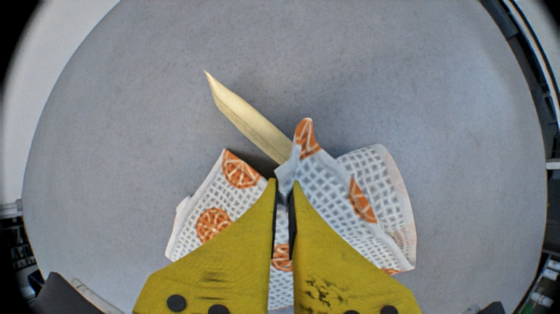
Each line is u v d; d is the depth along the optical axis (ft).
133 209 0.601
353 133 0.623
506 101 0.650
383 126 0.626
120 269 0.593
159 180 0.606
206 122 0.614
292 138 0.619
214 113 0.615
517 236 0.640
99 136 0.602
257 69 0.620
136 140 0.607
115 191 0.600
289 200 0.310
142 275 0.596
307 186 0.385
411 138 0.628
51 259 0.558
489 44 0.657
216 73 0.617
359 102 0.626
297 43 0.625
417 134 0.628
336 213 0.412
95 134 0.601
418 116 0.630
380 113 0.626
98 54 0.606
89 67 0.603
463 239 0.627
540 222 0.657
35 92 0.390
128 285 0.592
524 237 0.644
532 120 0.662
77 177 0.594
